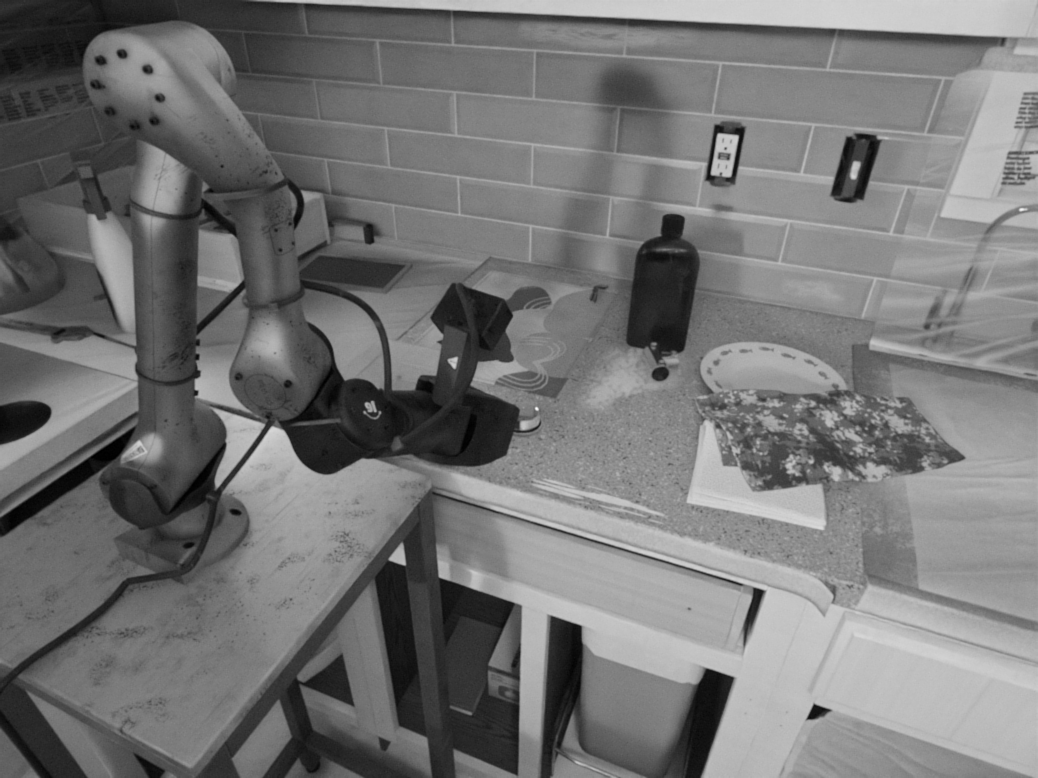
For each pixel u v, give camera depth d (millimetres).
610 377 973
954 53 907
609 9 768
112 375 956
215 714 525
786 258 1134
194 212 481
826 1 689
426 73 1201
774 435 810
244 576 640
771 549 697
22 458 803
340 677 1406
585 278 1267
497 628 1463
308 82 1301
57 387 928
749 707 862
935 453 816
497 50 1135
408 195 1348
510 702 1364
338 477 762
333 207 1434
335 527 696
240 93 1371
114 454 1221
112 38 387
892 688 725
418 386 691
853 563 682
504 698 1365
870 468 795
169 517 597
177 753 499
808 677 793
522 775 1194
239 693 540
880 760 911
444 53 1170
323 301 1165
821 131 1016
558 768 1234
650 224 1192
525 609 932
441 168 1289
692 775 1248
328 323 1098
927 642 685
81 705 530
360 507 722
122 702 532
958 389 956
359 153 1340
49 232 1295
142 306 508
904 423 864
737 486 769
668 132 1099
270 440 817
